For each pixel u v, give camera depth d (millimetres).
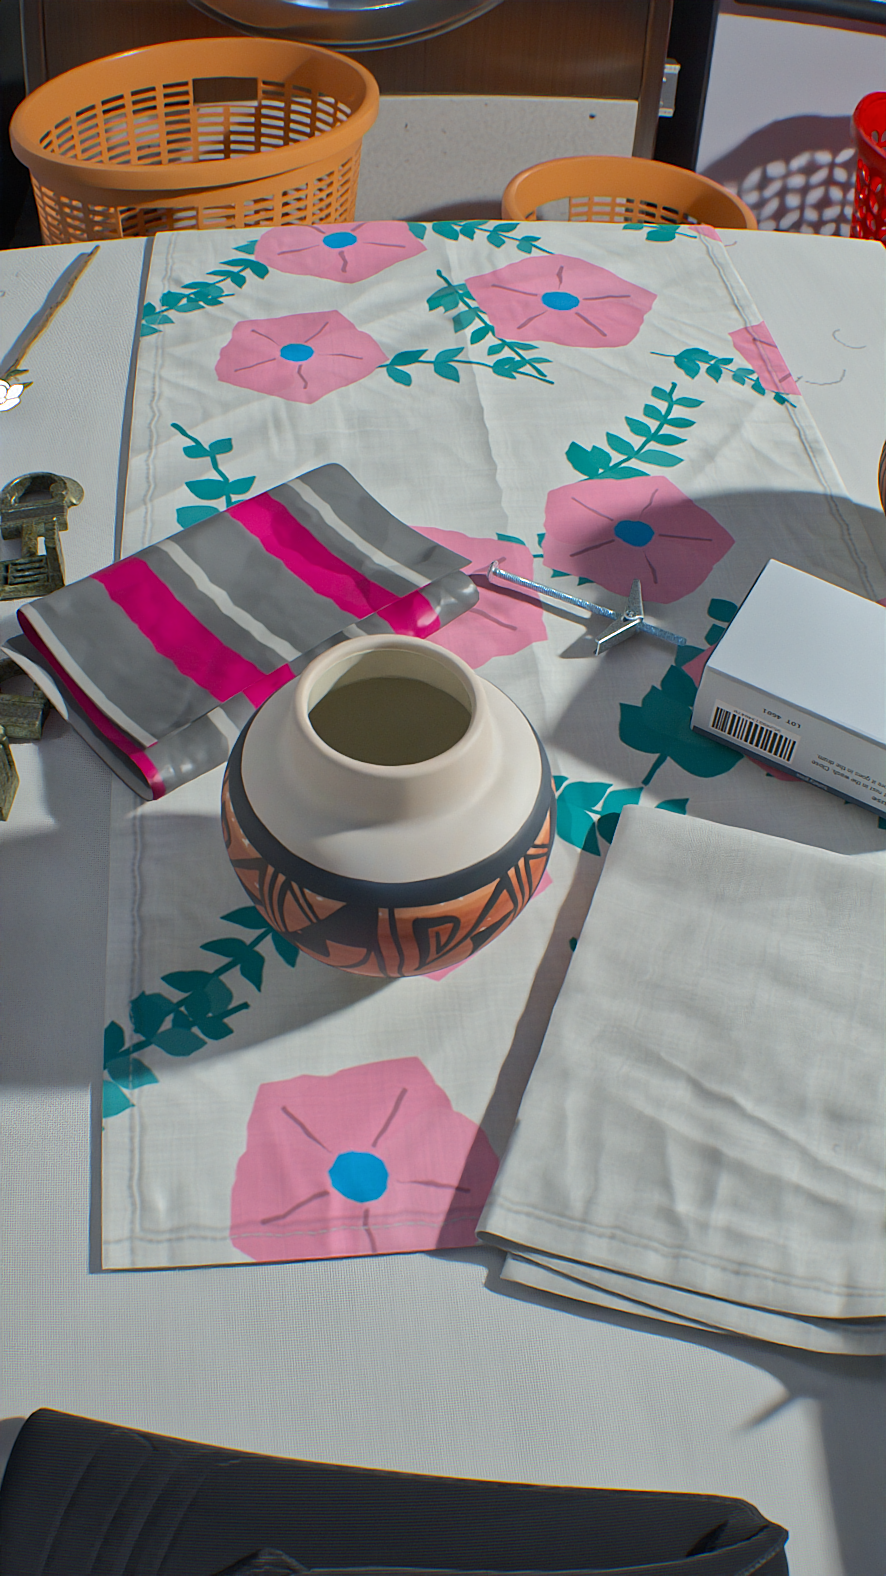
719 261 666
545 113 1786
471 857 336
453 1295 335
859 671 434
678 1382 322
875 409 593
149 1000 384
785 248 686
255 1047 377
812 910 407
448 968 396
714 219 1668
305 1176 353
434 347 598
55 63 1625
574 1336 330
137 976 389
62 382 577
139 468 535
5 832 421
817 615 450
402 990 391
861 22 1779
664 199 1705
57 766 439
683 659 480
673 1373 324
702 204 1674
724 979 392
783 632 444
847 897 408
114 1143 355
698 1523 294
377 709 401
